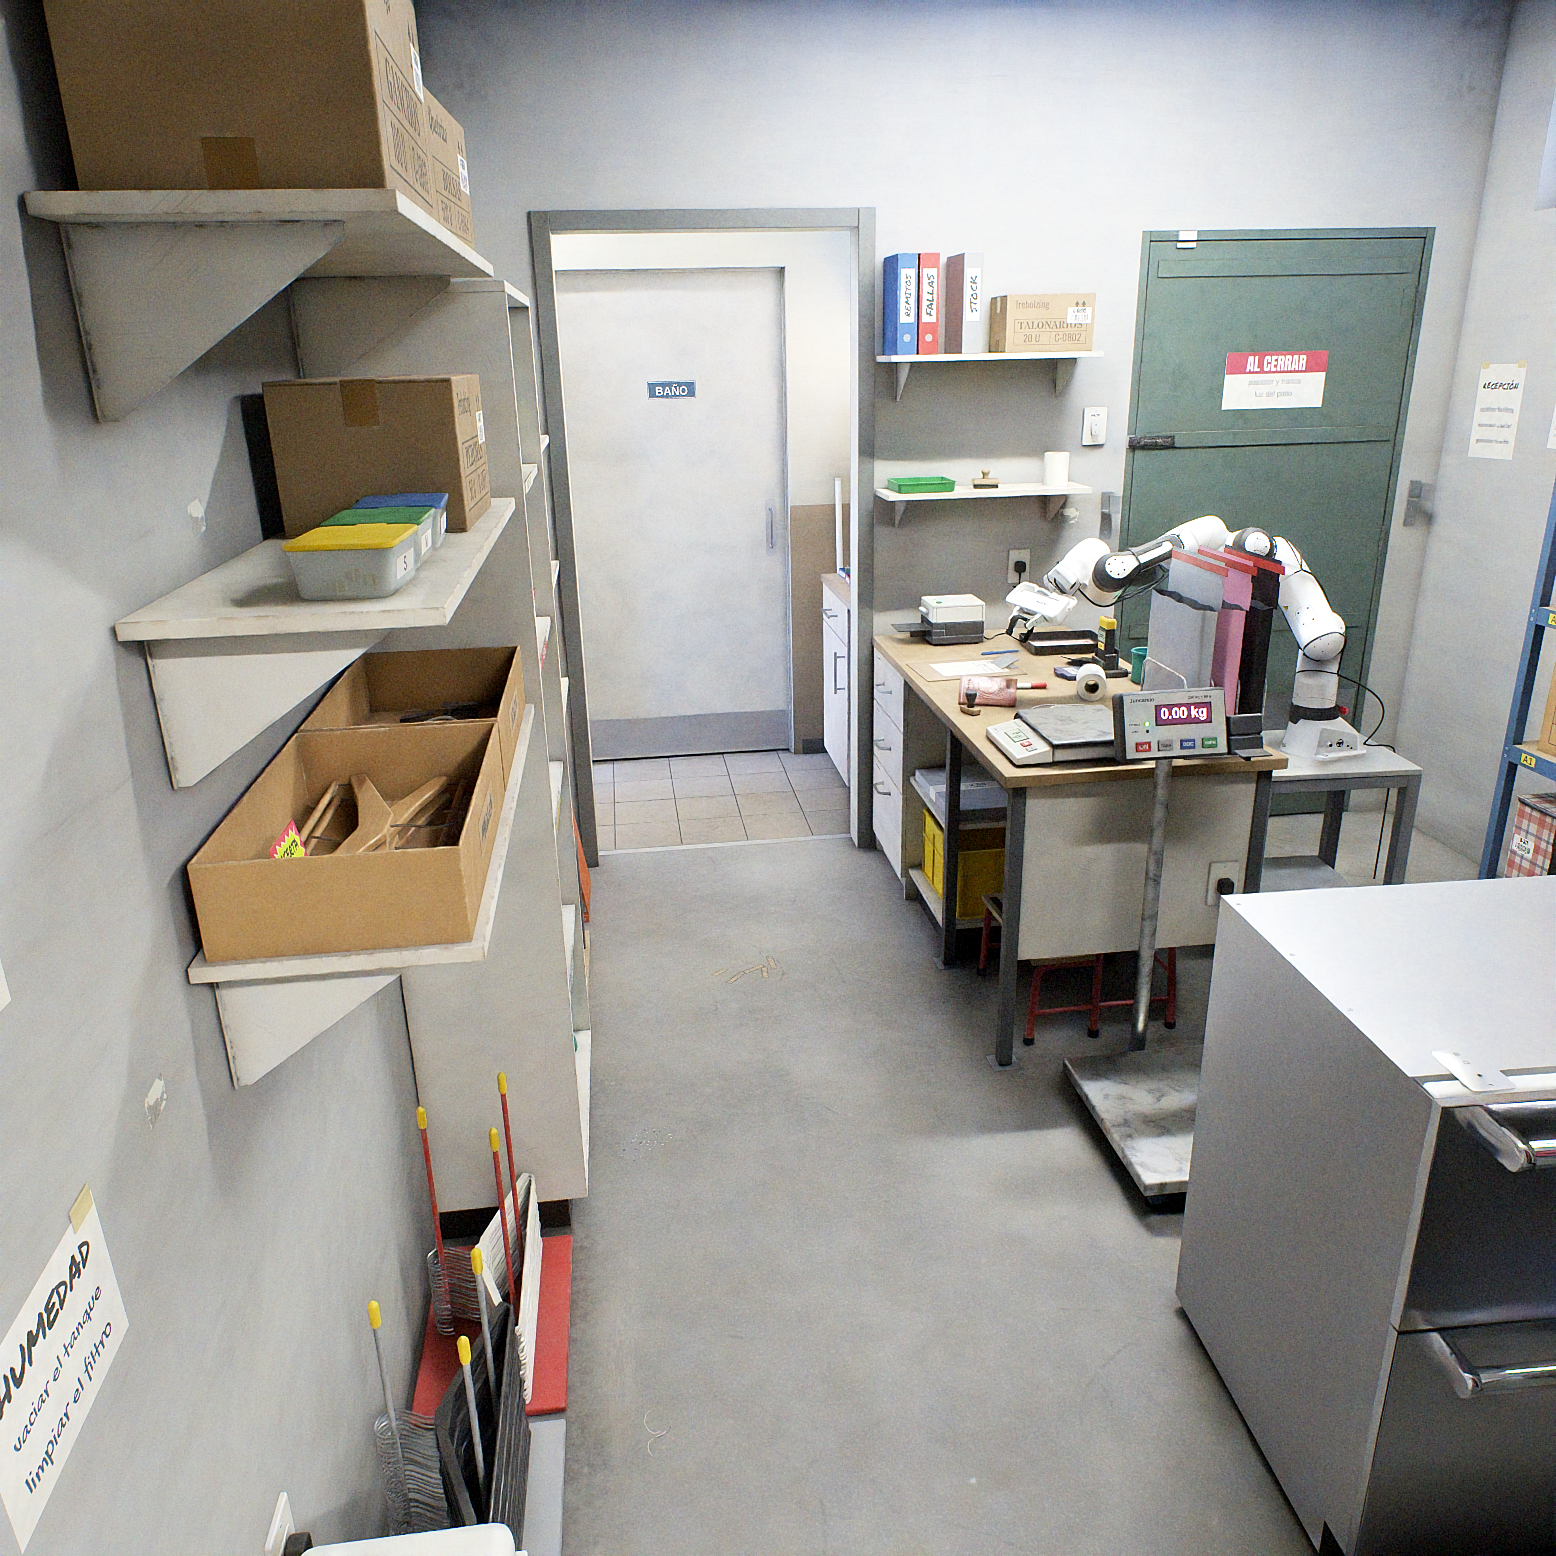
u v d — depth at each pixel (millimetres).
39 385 1002
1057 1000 3379
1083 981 3477
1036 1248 2454
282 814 1528
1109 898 2959
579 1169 2503
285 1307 1490
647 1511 1916
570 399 4909
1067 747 2834
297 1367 1522
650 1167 2726
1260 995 1897
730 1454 2012
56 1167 945
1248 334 4010
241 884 1215
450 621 2093
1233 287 3952
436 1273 2202
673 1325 2282
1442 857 4245
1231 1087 2016
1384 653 4464
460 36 3431
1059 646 3842
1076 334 3730
